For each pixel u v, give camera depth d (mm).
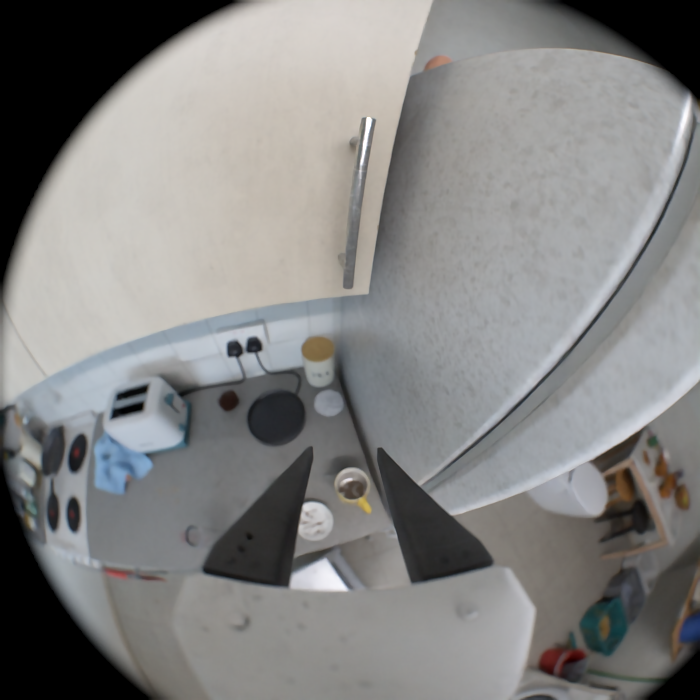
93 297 105
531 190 99
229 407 615
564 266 100
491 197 128
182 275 169
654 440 1075
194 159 94
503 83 68
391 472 138
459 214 161
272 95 82
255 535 70
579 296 97
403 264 265
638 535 1200
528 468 150
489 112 93
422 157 176
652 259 60
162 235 127
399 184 228
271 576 53
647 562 967
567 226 90
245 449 578
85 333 117
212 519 430
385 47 67
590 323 104
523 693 364
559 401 122
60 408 266
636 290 73
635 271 71
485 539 1303
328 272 255
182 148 79
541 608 958
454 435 237
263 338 611
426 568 67
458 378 214
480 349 179
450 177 154
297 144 131
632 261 69
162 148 66
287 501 96
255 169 133
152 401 403
